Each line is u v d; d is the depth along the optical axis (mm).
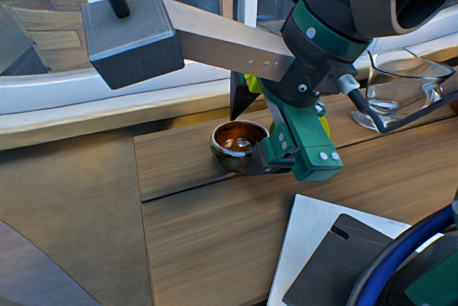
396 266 120
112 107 364
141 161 310
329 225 218
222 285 190
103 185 439
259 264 202
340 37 141
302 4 149
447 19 531
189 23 122
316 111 197
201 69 409
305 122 184
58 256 515
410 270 143
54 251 501
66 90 358
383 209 240
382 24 123
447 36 557
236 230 227
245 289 187
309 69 163
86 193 437
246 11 381
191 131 361
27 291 551
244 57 146
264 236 221
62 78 355
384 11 118
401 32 125
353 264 180
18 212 413
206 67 410
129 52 109
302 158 180
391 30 123
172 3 126
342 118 376
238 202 253
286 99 186
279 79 178
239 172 264
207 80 425
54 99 360
